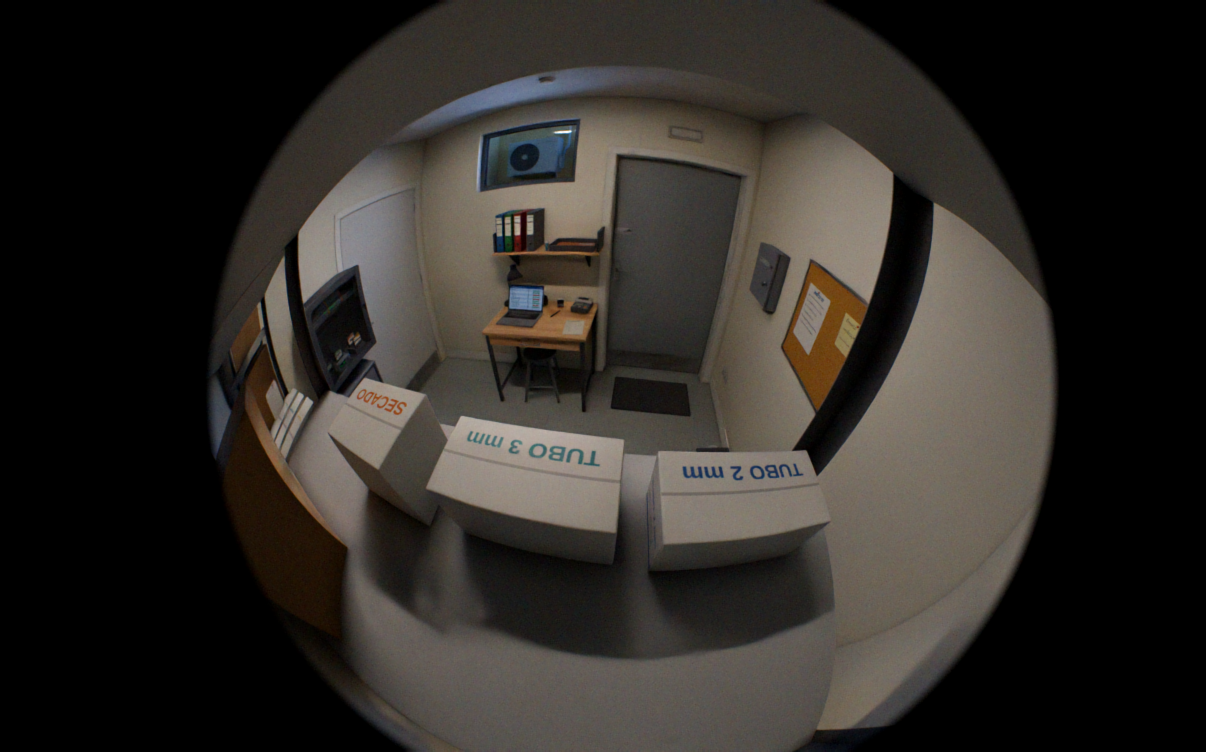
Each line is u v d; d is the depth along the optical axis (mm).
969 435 234
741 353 2153
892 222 112
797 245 1272
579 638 143
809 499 171
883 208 532
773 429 1515
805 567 187
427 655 82
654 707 92
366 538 145
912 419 517
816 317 1128
